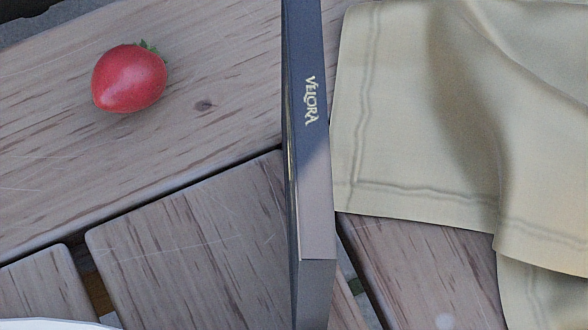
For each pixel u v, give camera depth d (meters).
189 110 0.500
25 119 0.499
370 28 0.500
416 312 0.481
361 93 0.501
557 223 0.467
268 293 0.482
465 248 0.487
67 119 0.499
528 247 0.468
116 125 0.499
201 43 0.508
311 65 0.363
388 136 0.497
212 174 0.499
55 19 1.290
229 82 0.503
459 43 0.485
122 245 0.487
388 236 0.488
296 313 0.405
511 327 0.477
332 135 0.497
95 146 0.496
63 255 0.486
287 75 0.371
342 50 0.502
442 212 0.489
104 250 0.486
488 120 0.473
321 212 0.352
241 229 0.489
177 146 0.497
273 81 0.504
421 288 0.483
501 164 0.471
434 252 0.486
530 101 0.470
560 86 0.497
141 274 0.484
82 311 0.481
